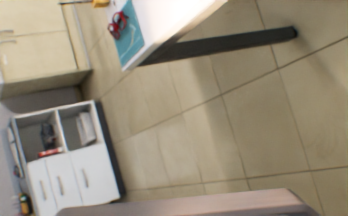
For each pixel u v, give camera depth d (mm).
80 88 4321
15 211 3774
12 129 3359
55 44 3717
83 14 3753
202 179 2464
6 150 3834
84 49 3902
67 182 3442
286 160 1786
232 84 2014
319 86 1540
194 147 2469
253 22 1789
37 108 4083
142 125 3085
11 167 3821
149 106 2908
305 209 131
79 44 3892
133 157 3385
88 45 3806
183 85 2431
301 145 1688
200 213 133
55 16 3776
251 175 2030
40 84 3829
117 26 1166
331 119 1522
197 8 867
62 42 3752
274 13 1667
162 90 2681
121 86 3293
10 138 3547
